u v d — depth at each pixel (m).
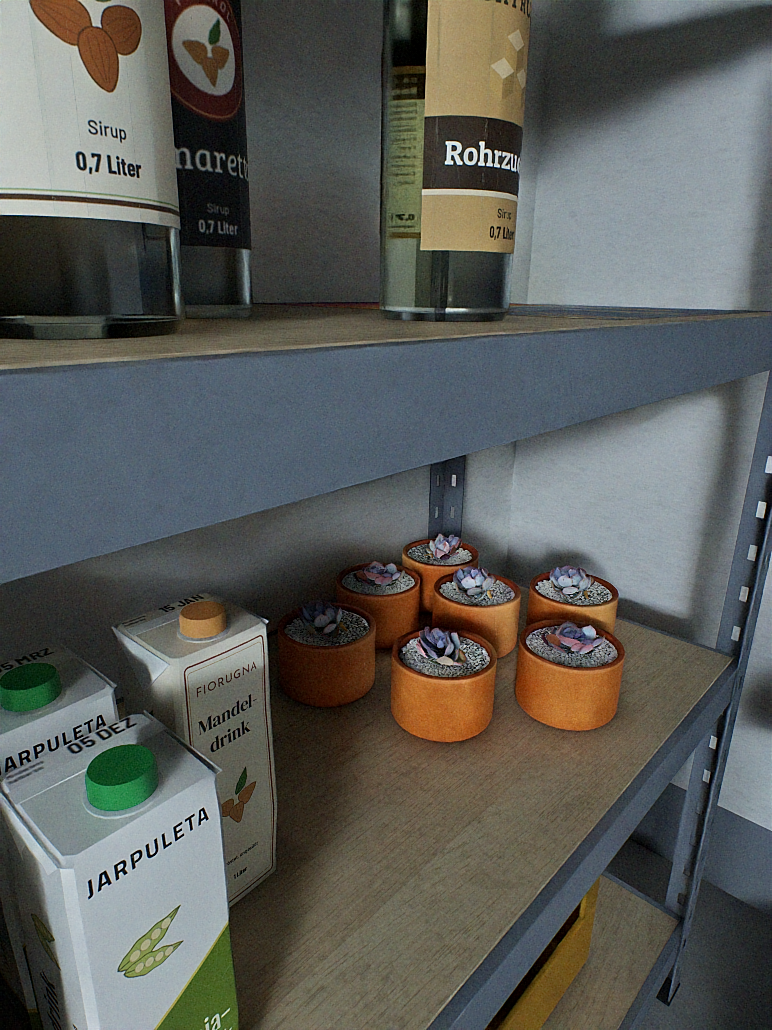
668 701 0.688
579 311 0.535
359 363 0.209
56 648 0.384
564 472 1.113
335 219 0.761
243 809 0.437
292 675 0.665
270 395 0.186
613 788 0.567
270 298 0.720
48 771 0.287
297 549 0.835
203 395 0.171
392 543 0.972
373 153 0.780
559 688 0.624
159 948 0.283
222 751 0.412
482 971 0.414
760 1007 0.912
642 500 1.033
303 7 0.670
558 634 0.658
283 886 0.470
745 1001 0.920
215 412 0.174
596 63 0.936
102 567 0.648
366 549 0.933
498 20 0.311
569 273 1.030
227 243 0.342
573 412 0.321
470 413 0.259
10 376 0.137
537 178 1.030
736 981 0.946
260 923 0.442
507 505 1.190
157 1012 0.290
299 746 0.613
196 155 0.321
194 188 0.324
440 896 0.464
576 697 0.622
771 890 1.035
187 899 0.289
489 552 1.181
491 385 0.265
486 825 0.526
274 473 0.194
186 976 0.299
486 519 1.149
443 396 0.244
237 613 0.428
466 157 0.326
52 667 0.341
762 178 0.835
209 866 0.295
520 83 0.331
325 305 0.595
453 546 0.858
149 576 0.689
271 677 0.720
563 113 0.982
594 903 0.805
